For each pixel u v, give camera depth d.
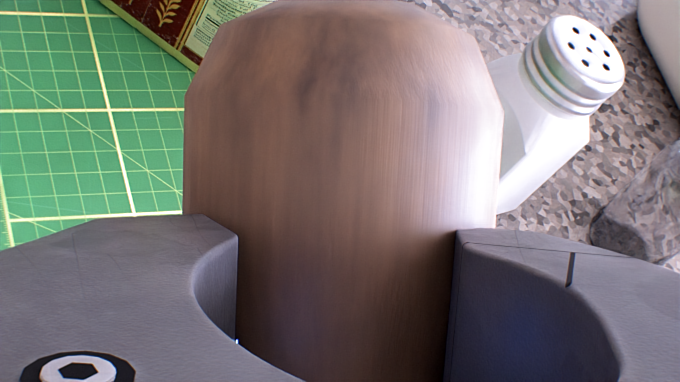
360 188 0.146
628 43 0.662
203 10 0.490
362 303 0.148
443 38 0.154
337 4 0.154
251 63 0.151
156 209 0.473
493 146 0.158
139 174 0.479
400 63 0.148
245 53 0.152
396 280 0.148
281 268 0.148
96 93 0.492
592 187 0.586
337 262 0.147
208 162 0.154
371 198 0.146
